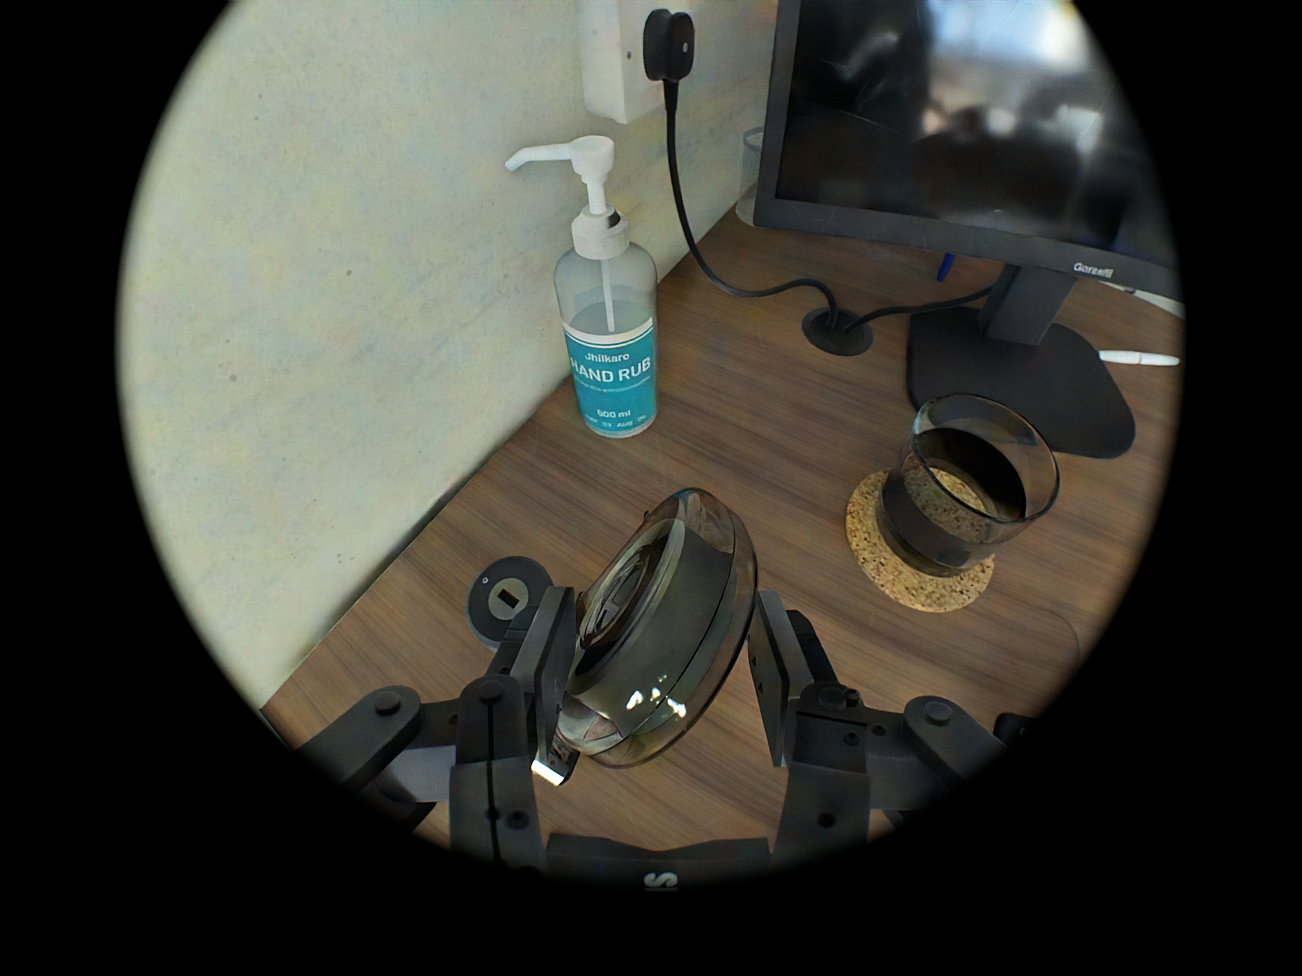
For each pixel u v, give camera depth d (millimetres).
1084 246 288
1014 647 239
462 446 341
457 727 72
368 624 263
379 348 253
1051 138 258
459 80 238
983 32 238
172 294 155
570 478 337
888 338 432
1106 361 399
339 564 272
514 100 275
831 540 297
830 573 282
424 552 298
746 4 492
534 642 99
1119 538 276
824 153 308
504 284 323
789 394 387
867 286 489
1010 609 256
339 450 249
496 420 367
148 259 142
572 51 301
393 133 218
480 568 291
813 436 357
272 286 192
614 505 321
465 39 231
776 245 550
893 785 69
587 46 301
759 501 320
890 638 252
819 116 295
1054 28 222
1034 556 277
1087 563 268
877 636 253
